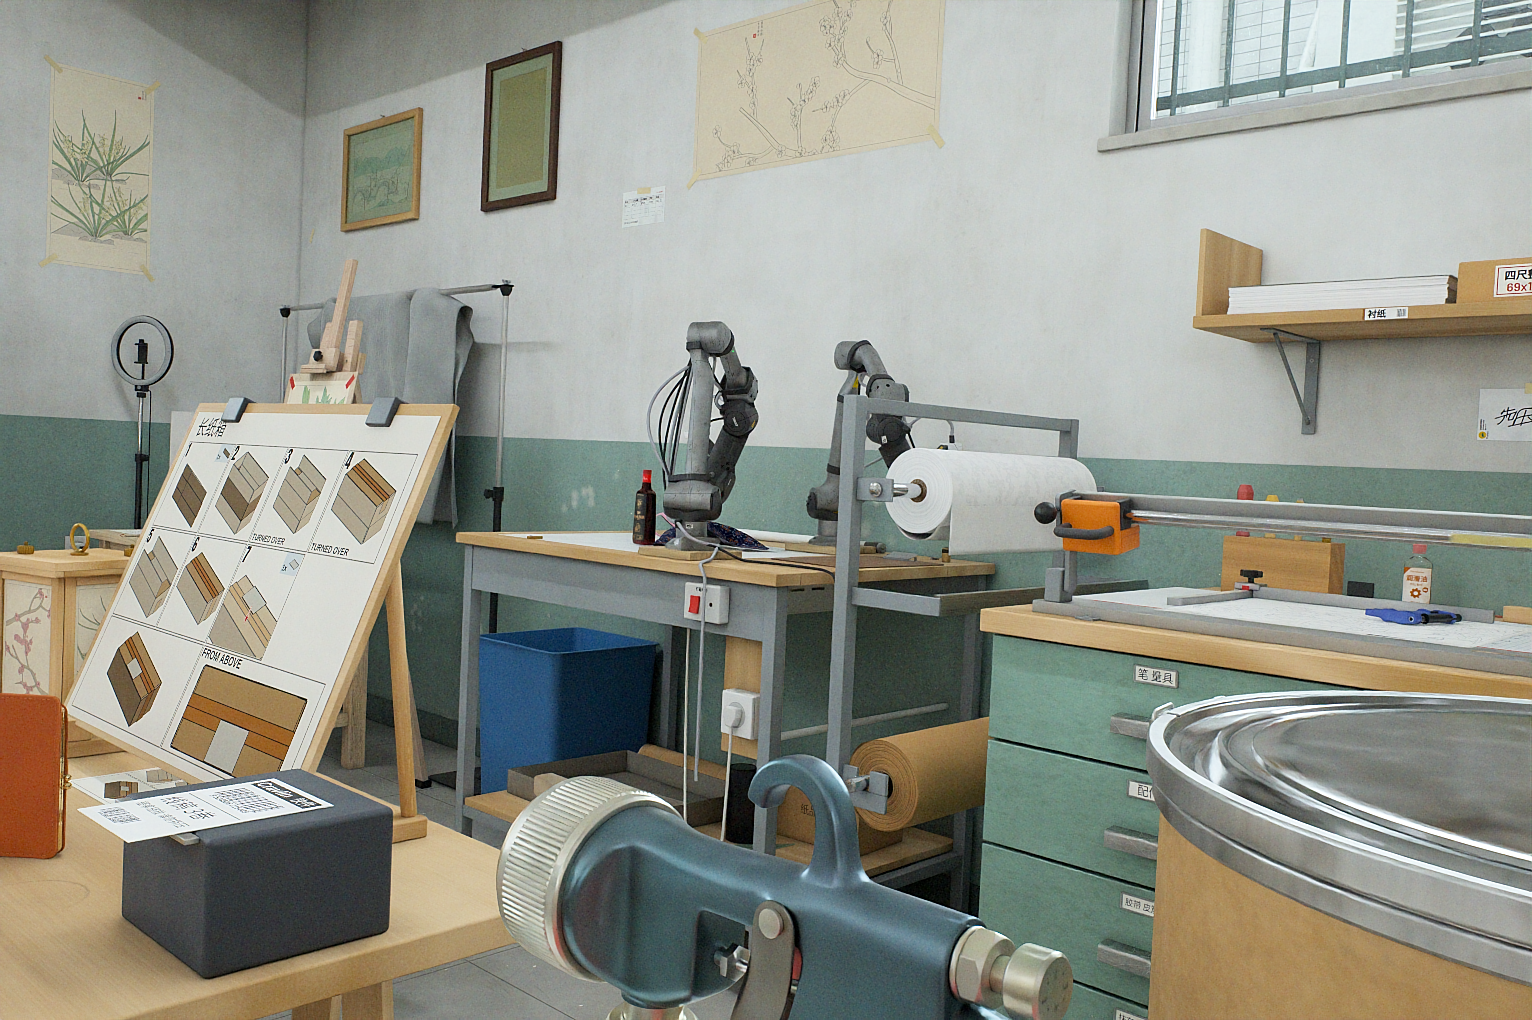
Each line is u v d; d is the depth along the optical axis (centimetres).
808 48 330.1
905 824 214.9
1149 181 264.0
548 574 286.4
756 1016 20.4
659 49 370.6
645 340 374.2
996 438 289.6
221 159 499.4
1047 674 185.3
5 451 450.2
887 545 311.0
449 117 447.8
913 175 306.4
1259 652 162.3
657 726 369.2
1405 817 59.9
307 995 69.0
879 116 313.6
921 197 304.7
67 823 92.1
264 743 88.6
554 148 402.8
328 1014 89.6
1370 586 198.5
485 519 430.6
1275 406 245.6
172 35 483.2
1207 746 81.1
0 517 450.3
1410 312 203.8
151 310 483.6
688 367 274.6
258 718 90.5
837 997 19.3
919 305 304.9
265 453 106.8
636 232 377.3
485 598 430.3
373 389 444.0
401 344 434.3
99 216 468.2
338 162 503.0
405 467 91.0
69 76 458.1
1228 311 226.8
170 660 103.0
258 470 106.4
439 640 449.9
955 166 297.9
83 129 462.5
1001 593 216.9
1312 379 240.2
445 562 447.5
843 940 19.3
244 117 505.0
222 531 106.2
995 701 191.5
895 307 309.9
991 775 191.9
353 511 93.4
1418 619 178.7
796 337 332.5
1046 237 280.9
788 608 280.0
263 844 68.3
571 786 24.3
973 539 221.9
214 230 499.0
